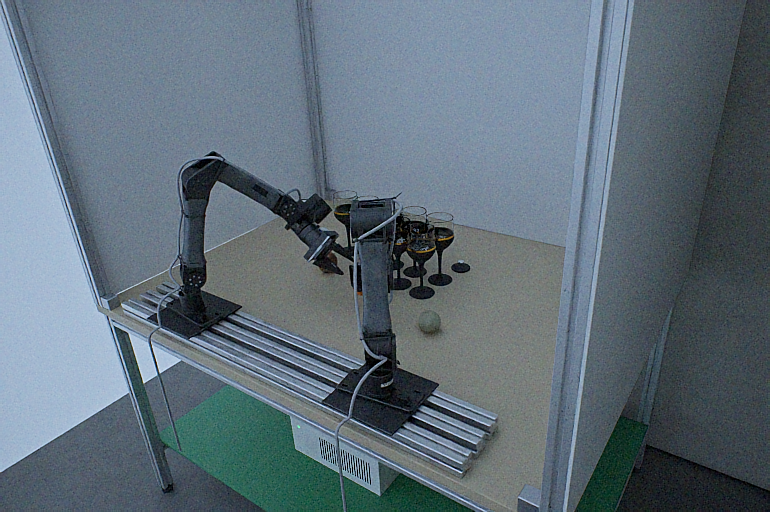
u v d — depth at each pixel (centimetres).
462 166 206.0
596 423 98.8
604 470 180.8
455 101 197.4
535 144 186.5
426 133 209.5
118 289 181.7
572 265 75.6
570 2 163.5
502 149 194.1
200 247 151.0
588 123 67.1
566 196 187.3
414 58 200.1
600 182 69.1
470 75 190.3
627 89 65.2
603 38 63.4
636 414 216.5
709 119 132.8
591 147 68.9
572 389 83.6
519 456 112.5
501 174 198.1
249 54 203.2
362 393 123.4
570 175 183.7
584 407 86.7
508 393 129.4
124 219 178.0
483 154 199.1
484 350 144.5
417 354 144.4
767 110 155.0
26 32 141.2
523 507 99.9
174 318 157.5
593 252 73.2
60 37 151.4
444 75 195.9
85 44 156.9
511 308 161.6
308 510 173.0
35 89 145.6
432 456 111.6
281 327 159.0
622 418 200.9
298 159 235.6
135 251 183.6
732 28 129.7
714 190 170.3
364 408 120.6
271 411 213.7
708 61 111.1
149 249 187.7
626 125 68.6
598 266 73.5
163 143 183.2
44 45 148.7
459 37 187.3
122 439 238.3
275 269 191.3
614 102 64.6
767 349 179.3
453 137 203.5
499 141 193.6
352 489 179.2
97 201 169.6
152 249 188.6
